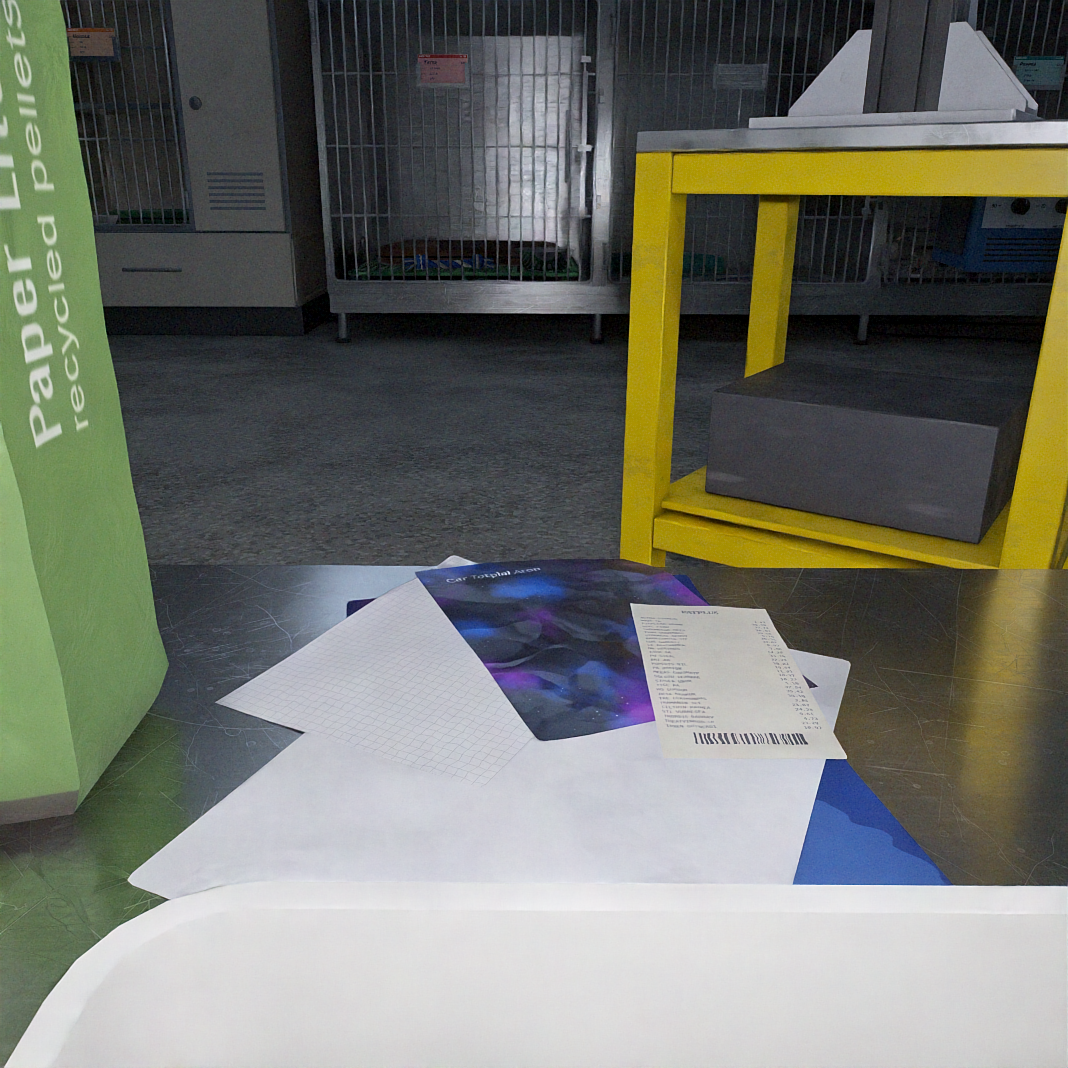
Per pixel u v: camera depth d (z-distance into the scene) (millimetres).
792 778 390
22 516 324
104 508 390
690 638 507
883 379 936
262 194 2635
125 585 407
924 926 220
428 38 3063
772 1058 229
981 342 2766
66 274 360
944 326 3076
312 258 2944
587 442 1682
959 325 3099
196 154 2601
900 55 766
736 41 3061
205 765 401
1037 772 399
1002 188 655
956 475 781
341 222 2564
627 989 224
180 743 417
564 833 358
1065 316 653
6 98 319
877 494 823
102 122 3155
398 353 2554
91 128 3094
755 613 544
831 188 719
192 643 507
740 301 2673
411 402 1984
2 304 315
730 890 224
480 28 2916
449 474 1495
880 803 377
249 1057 228
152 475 1484
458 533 1243
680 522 880
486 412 1900
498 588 571
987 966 222
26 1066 179
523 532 1248
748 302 2674
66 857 346
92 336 378
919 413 798
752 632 517
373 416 1864
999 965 222
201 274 2714
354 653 492
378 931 221
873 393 873
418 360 2454
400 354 2539
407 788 383
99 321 383
